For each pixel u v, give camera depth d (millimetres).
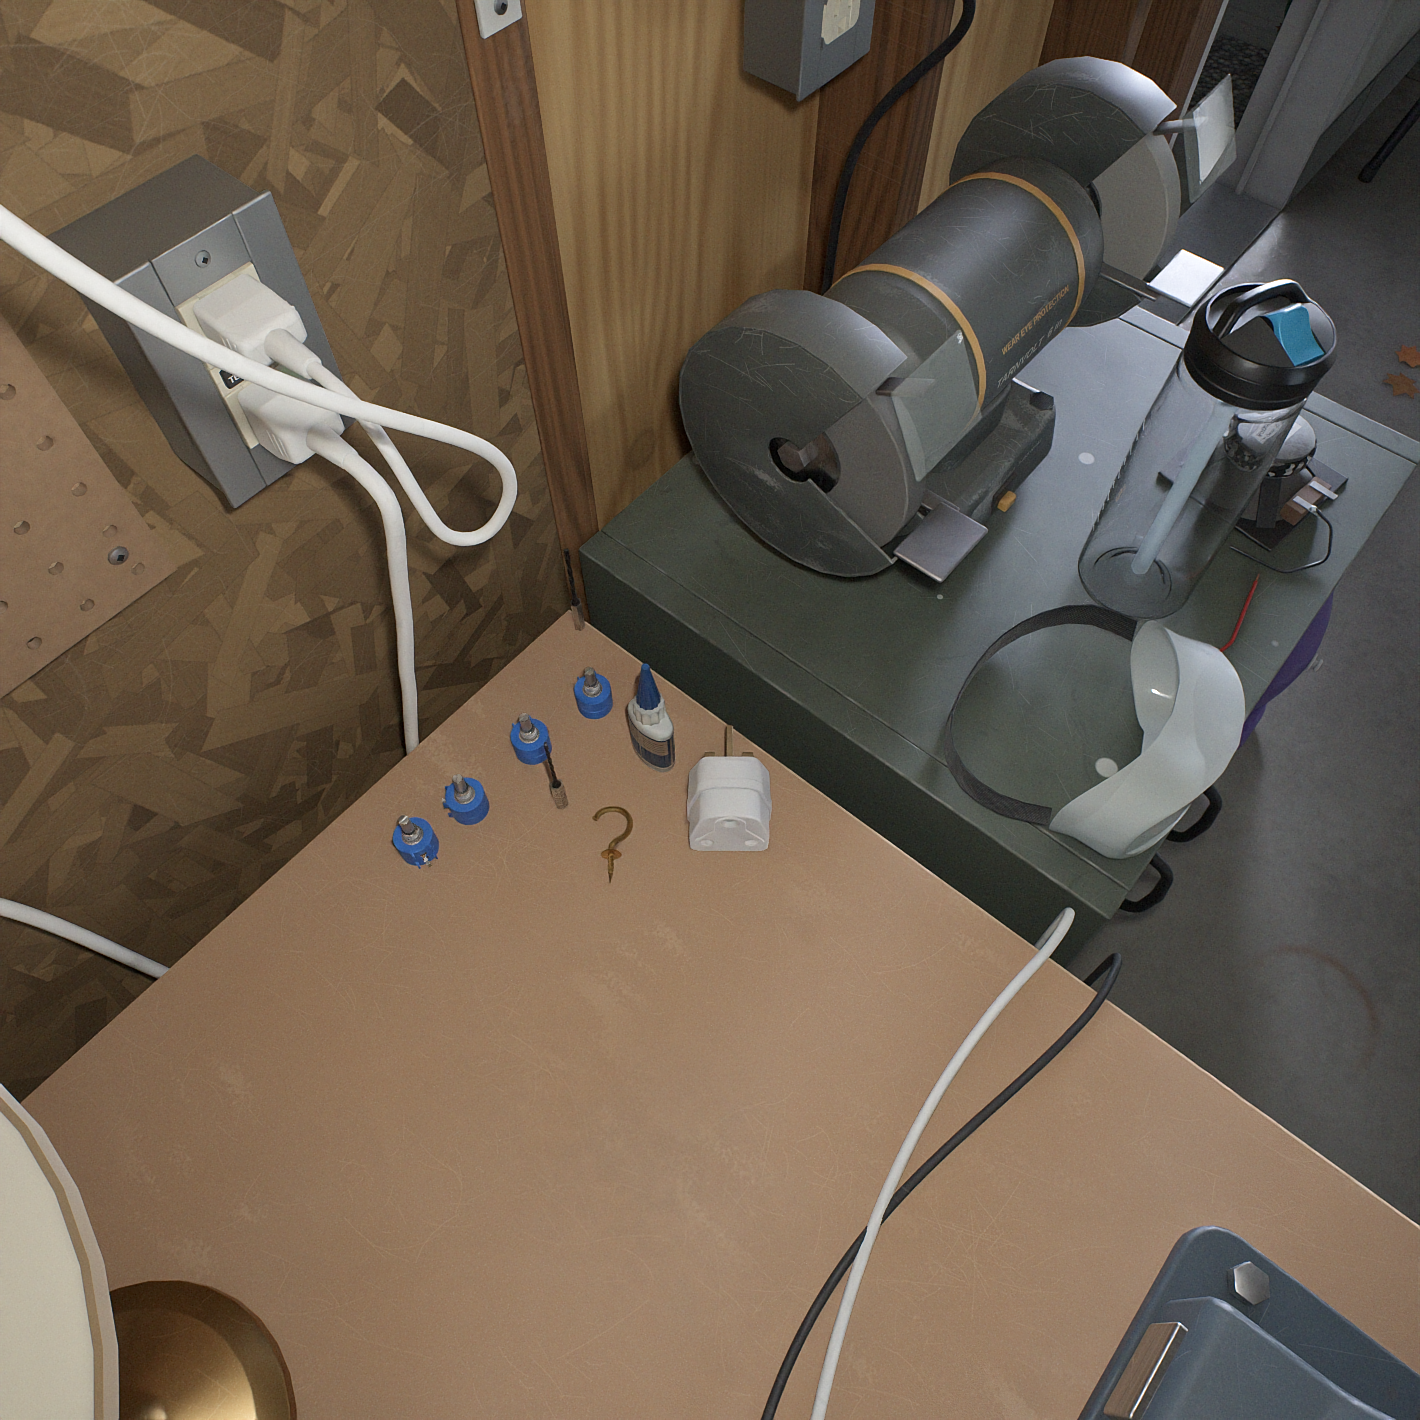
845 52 632
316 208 467
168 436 466
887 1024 575
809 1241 522
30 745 509
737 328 583
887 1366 495
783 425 614
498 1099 556
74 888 587
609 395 874
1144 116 676
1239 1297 493
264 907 609
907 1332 502
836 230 725
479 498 673
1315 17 1984
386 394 561
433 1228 525
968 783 667
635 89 701
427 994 583
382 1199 532
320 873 619
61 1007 634
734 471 678
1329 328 579
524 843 628
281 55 417
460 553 689
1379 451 838
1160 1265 516
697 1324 504
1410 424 1951
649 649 828
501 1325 504
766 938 599
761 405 615
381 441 398
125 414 451
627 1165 539
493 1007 580
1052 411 785
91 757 543
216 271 398
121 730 549
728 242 884
